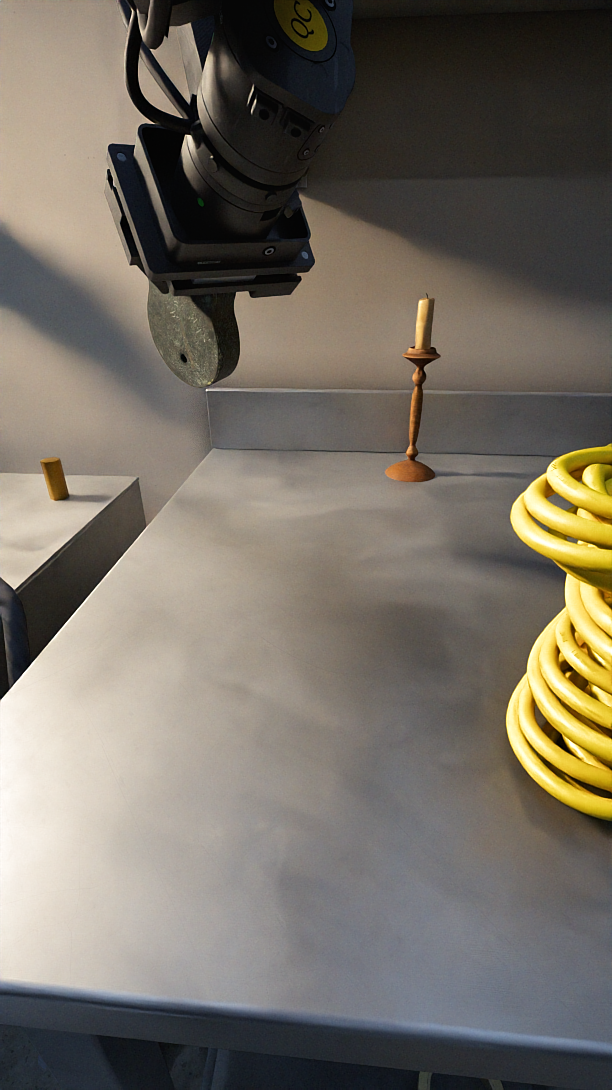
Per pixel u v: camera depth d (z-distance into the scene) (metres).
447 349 0.631
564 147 0.528
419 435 0.649
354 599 0.359
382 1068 0.611
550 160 0.534
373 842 0.204
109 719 0.261
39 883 0.190
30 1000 0.162
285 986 0.162
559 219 0.558
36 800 0.221
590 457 0.215
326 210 0.572
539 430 0.634
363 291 0.608
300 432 0.661
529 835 0.206
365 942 0.173
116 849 0.202
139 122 0.548
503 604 0.353
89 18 0.511
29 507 0.592
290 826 0.210
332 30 0.197
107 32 0.515
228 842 0.204
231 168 0.228
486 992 0.161
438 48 0.500
